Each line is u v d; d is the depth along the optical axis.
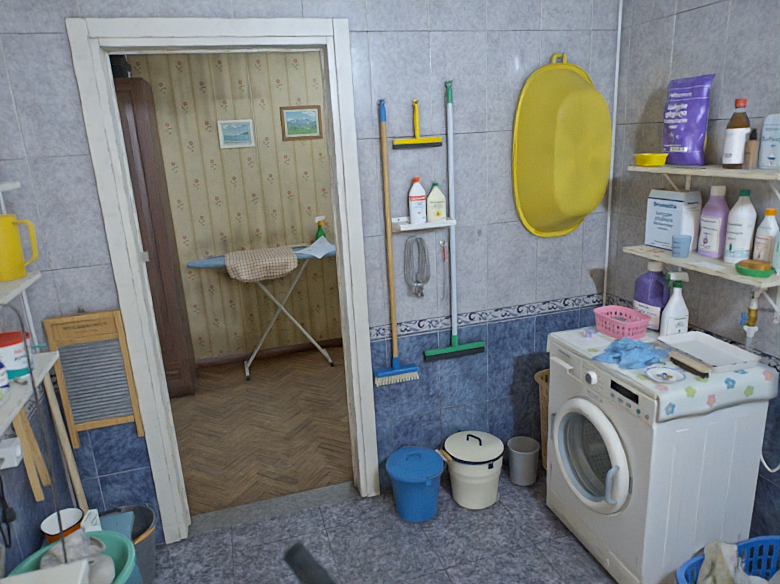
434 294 2.536
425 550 2.328
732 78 1.975
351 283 2.403
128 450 2.311
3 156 1.931
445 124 2.354
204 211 4.105
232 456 3.108
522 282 2.653
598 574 2.155
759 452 1.954
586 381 2.060
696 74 2.117
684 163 2.107
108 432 2.269
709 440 1.863
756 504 2.107
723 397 1.813
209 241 4.168
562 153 2.310
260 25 2.048
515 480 2.722
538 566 2.211
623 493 1.938
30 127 1.932
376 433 2.629
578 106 2.275
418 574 2.204
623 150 2.549
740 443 1.911
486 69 2.346
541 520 2.467
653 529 1.896
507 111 2.419
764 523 2.084
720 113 2.040
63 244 2.052
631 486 1.933
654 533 1.903
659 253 2.184
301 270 4.205
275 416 3.532
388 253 2.388
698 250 2.126
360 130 2.258
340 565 2.274
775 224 1.837
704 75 2.015
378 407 2.597
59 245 2.049
